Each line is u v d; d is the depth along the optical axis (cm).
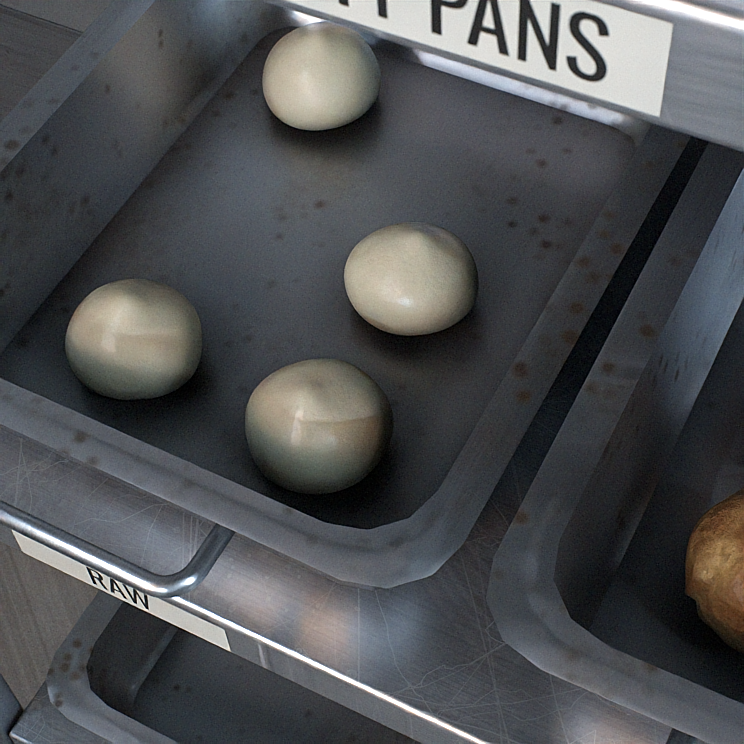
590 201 65.9
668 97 23.9
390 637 54.0
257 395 57.0
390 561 48.6
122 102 66.1
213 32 70.7
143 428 60.0
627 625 53.7
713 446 58.0
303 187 67.4
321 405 55.2
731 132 23.9
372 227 65.7
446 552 48.7
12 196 61.3
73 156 64.1
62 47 119.1
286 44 67.9
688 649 53.0
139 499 58.1
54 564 59.0
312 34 67.0
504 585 47.8
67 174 64.1
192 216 66.7
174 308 59.3
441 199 66.5
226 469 58.6
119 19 65.4
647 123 67.5
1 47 123.4
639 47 23.4
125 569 49.2
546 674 52.8
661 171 58.1
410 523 49.5
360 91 67.7
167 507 57.8
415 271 59.4
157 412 60.4
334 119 67.7
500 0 24.0
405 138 68.9
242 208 66.8
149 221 66.7
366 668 53.4
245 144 69.2
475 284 60.8
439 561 48.5
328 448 55.2
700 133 24.2
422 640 53.9
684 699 45.3
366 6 25.7
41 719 89.7
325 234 65.6
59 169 63.5
